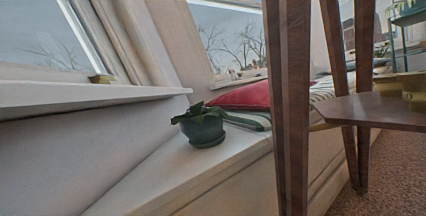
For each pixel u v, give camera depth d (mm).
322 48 1277
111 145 217
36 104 91
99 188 181
